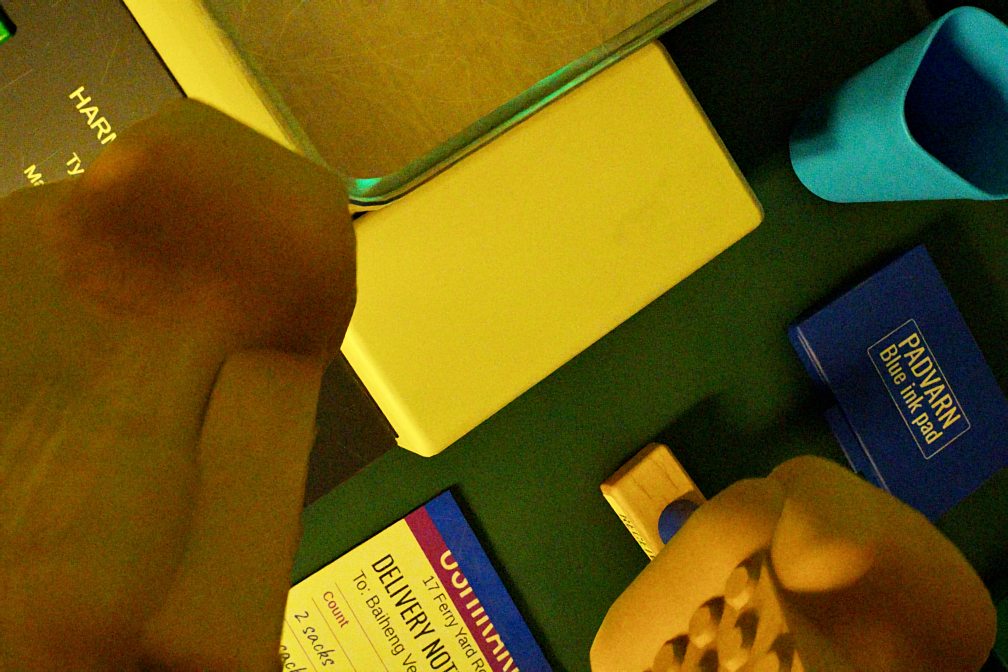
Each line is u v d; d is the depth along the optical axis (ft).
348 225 0.200
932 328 1.597
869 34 1.655
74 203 0.183
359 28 1.106
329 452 1.268
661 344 1.532
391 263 1.180
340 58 1.099
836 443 1.604
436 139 1.123
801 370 1.594
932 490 1.584
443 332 1.192
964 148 1.470
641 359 1.523
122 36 1.102
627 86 1.269
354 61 1.103
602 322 1.246
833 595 0.228
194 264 0.185
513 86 1.149
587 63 1.170
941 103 1.507
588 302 1.242
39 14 1.109
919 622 0.232
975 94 1.453
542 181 1.233
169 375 0.172
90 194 0.182
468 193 1.208
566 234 1.238
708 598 0.252
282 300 0.190
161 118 0.193
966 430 1.604
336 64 1.097
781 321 1.588
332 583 1.380
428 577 1.415
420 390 1.182
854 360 1.557
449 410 1.190
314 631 1.370
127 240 0.183
